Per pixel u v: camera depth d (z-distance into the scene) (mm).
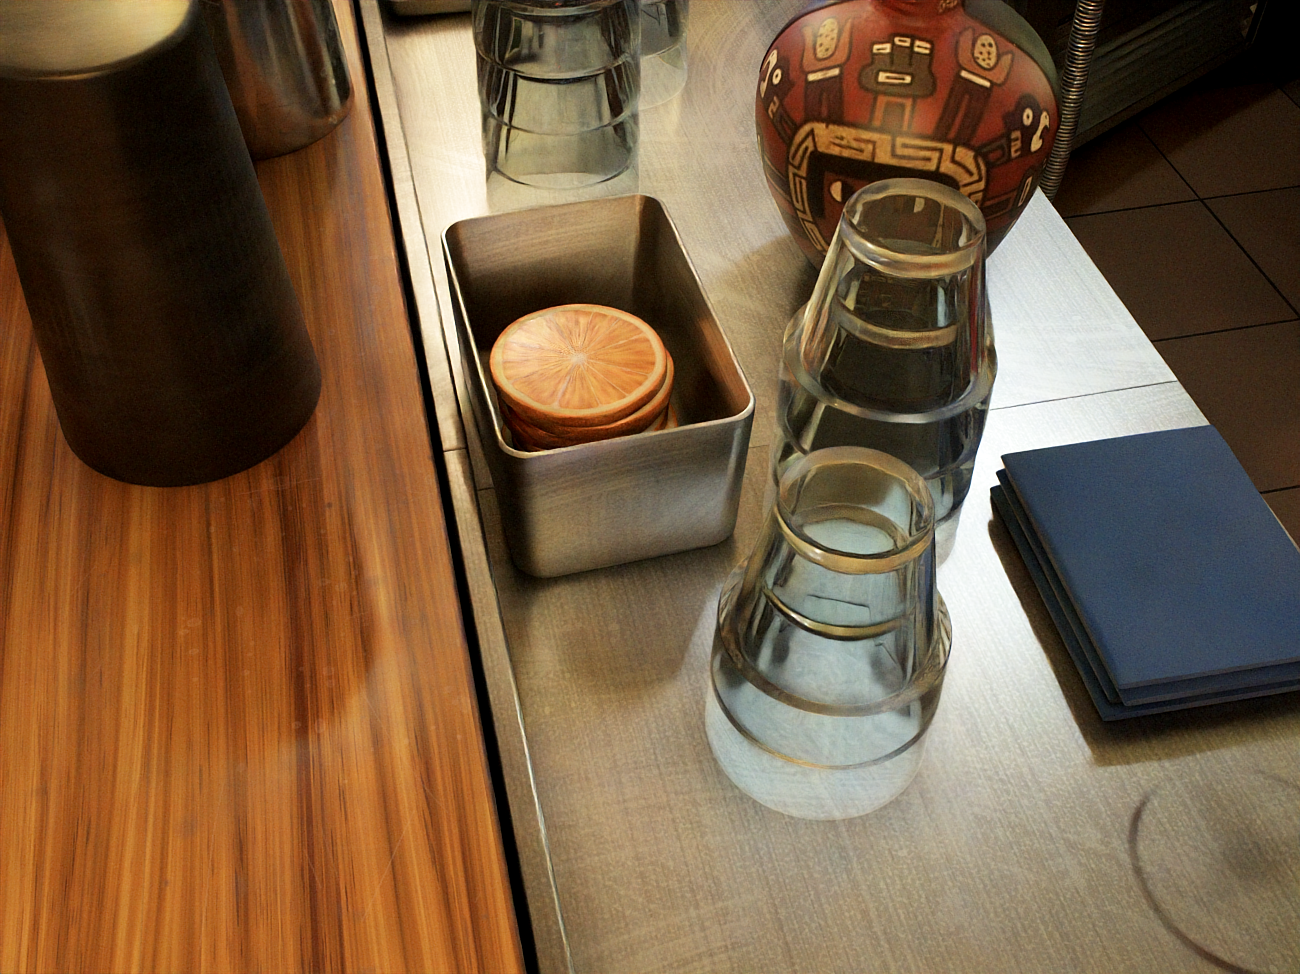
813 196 631
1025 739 521
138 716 381
